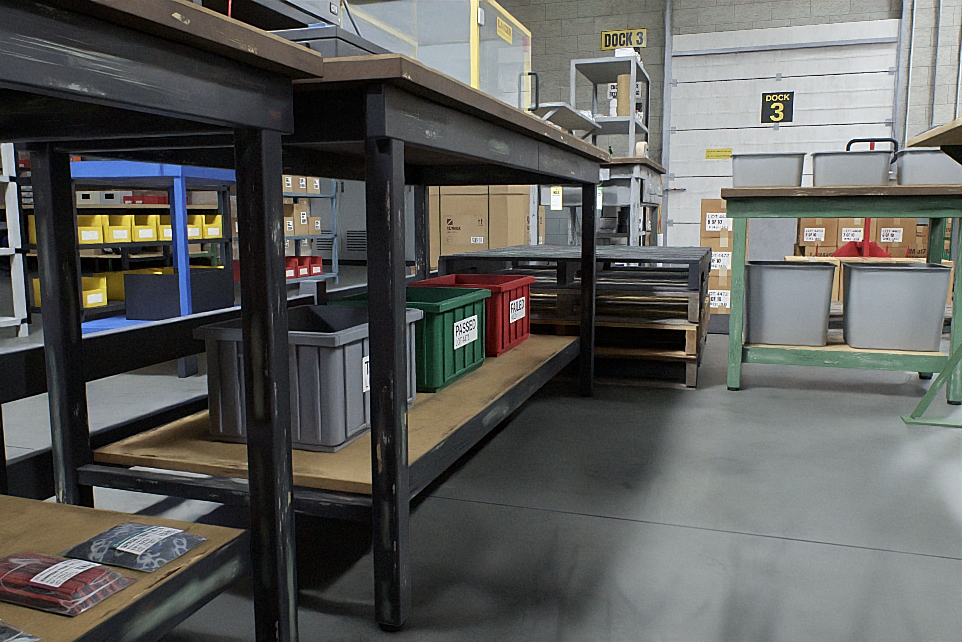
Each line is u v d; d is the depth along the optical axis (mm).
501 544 1536
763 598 1317
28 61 653
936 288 2713
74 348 1372
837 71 8641
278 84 1005
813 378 3085
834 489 1838
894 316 2771
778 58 8812
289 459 1069
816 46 8649
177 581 924
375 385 1165
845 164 2668
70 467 1378
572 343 2621
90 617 830
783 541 1546
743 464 2024
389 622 1209
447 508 1726
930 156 2586
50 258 1333
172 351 1761
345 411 1415
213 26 824
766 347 2858
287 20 1385
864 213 2658
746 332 2947
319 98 1145
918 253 7657
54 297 1341
